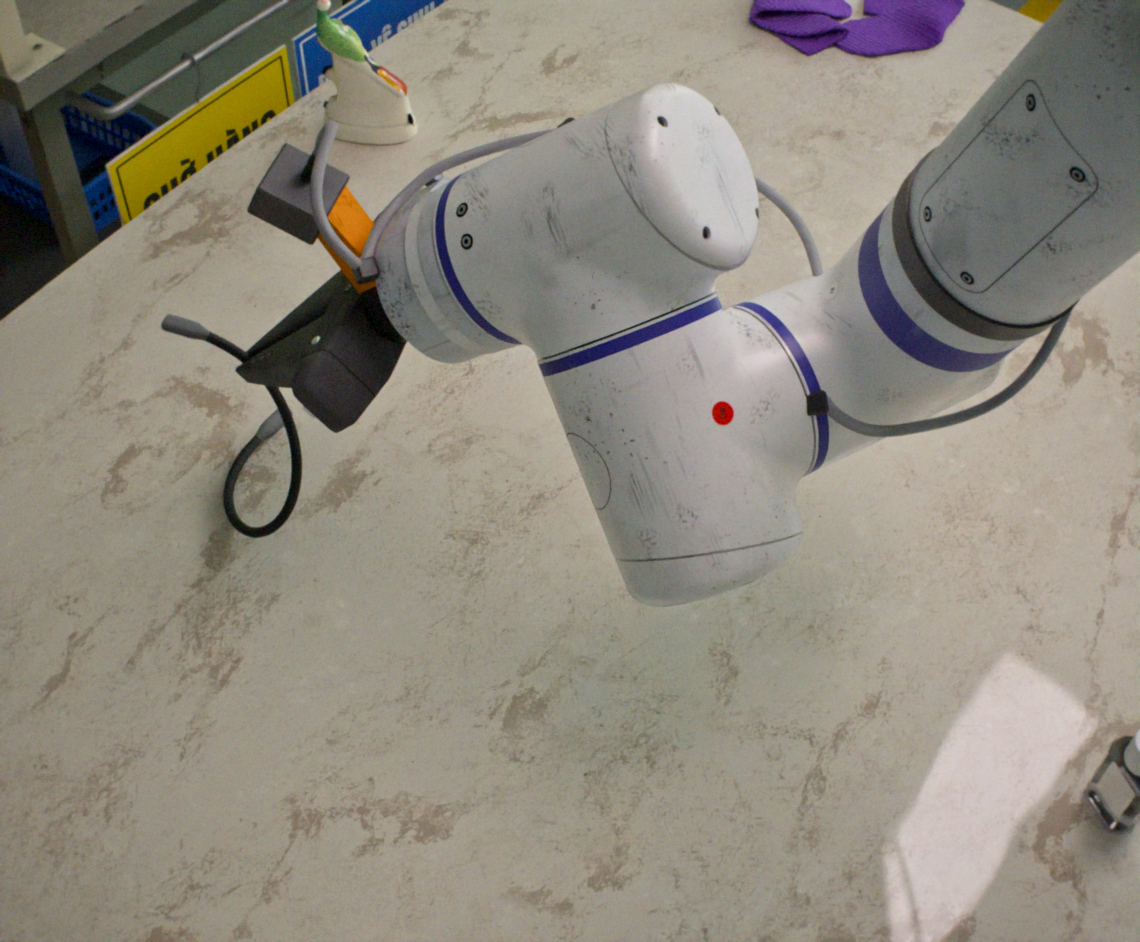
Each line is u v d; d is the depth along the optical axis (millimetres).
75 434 1023
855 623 914
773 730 865
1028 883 794
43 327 1096
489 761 854
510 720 872
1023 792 832
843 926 782
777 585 934
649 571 717
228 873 805
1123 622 909
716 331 706
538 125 1246
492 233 702
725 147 694
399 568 945
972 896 790
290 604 927
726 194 683
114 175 1281
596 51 1321
